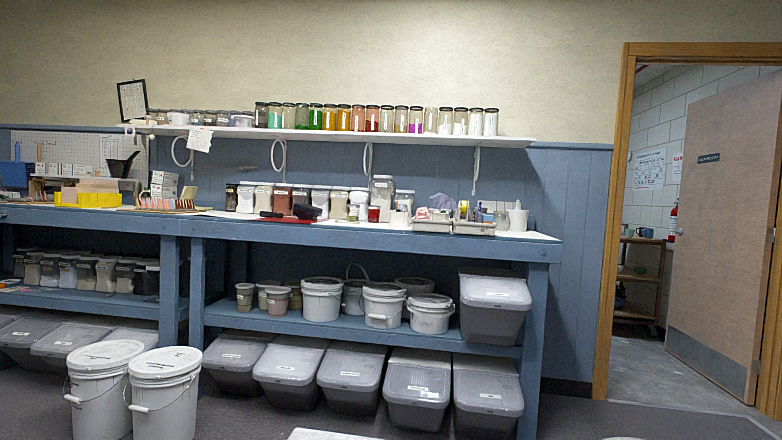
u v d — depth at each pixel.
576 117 2.301
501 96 2.354
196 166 2.641
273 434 1.845
